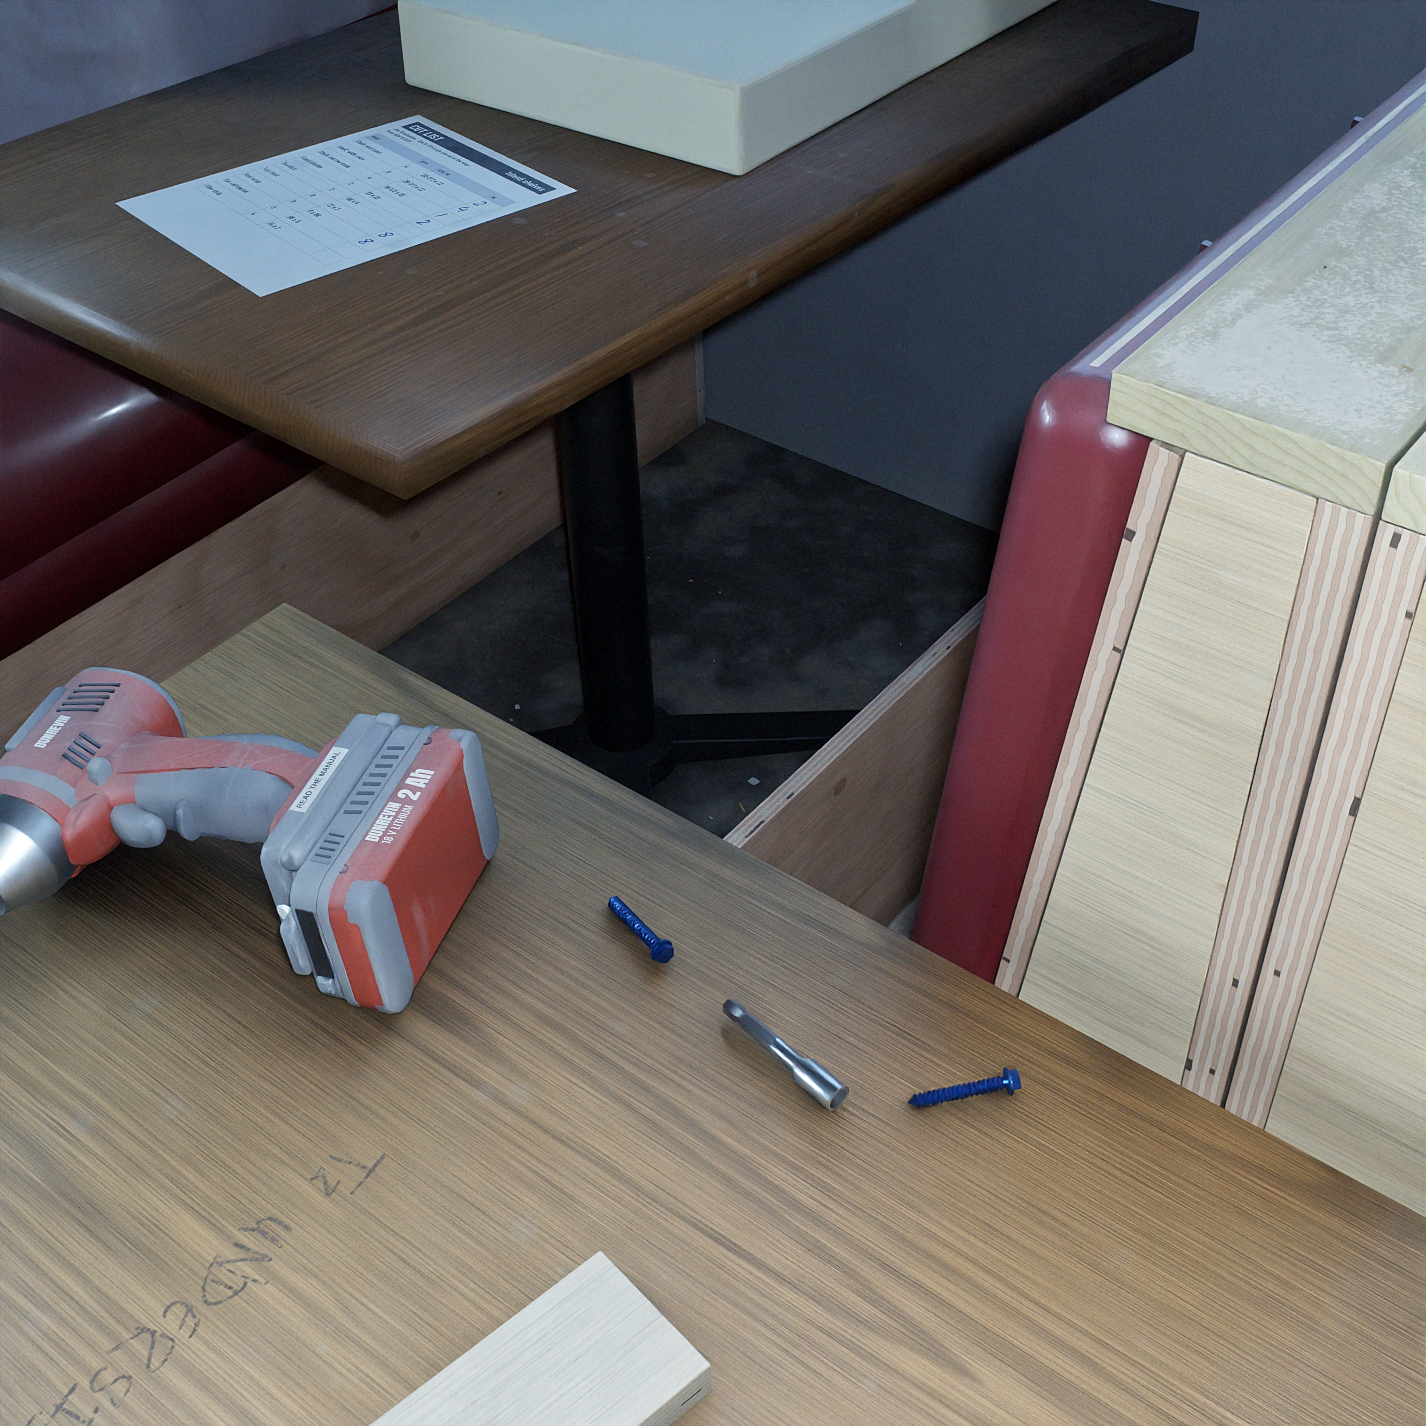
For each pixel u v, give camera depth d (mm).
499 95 1499
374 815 728
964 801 765
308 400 1120
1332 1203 662
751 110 1374
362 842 717
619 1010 741
